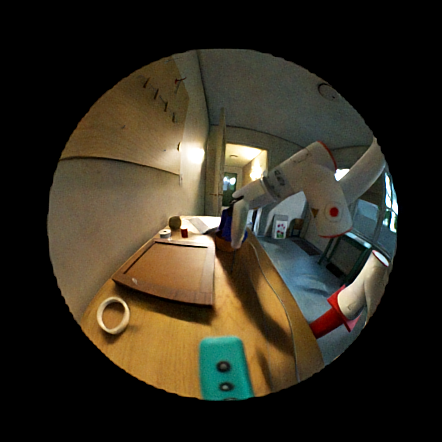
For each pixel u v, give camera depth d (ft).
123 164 0.594
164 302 0.495
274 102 2.048
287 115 2.588
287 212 6.972
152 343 0.219
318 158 0.333
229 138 5.040
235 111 3.230
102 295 0.309
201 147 3.751
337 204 0.321
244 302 0.571
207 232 1.625
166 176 1.518
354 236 2.336
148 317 0.359
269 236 7.614
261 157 8.359
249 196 0.736
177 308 0.479
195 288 0.624
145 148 0.784
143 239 1.075
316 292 2.482
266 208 6.829
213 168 5.775
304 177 0.446
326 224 0.395
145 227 1.117
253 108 2.800
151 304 0.450
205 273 0.756
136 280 0.538
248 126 4.478
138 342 0.184
